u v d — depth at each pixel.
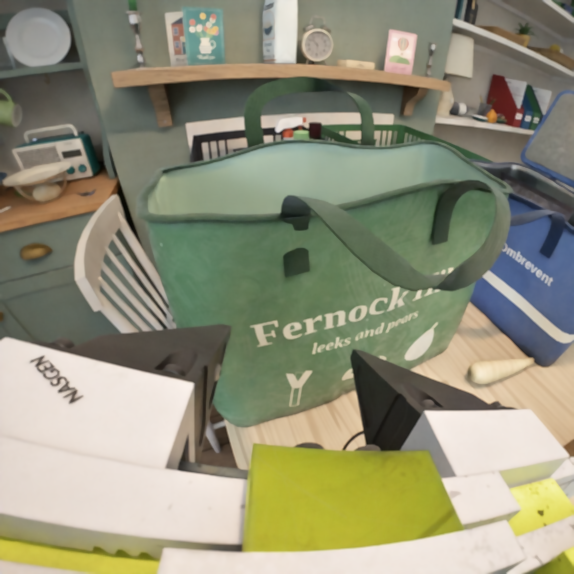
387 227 0.291
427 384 0.100
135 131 0.719
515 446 0.066
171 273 0.218
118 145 0.712
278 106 0.915
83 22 0.495
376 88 1.046
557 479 0.070
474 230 0.370
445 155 0.455
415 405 0.077
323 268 0.286
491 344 0.585
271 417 0.404
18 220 0.570
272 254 0.248
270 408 0.385
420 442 0.068
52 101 0.725
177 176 0.321
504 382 0.511
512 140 2.128
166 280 0.227
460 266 0.201
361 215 0.269
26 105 0.683
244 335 0.285
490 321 0.639
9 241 0.586
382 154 0.454
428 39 1.004
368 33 0.893
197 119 0.802
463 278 0.211
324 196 0.455
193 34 0.582
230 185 0.369
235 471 0.053
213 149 0.873
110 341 0.059
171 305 0.246
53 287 0.730
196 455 0.063
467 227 0.361
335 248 0.278
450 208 0.322
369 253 0.175
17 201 0.646
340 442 0.401
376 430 0.092
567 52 1.730
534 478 0.066
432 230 0.331
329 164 0.423
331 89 0.405
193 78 0.625
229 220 0.206
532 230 0.495
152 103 0.702
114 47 0.566
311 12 0.767
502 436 0.069
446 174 0.467
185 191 0.339
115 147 0.710
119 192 0.844
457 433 0.066
